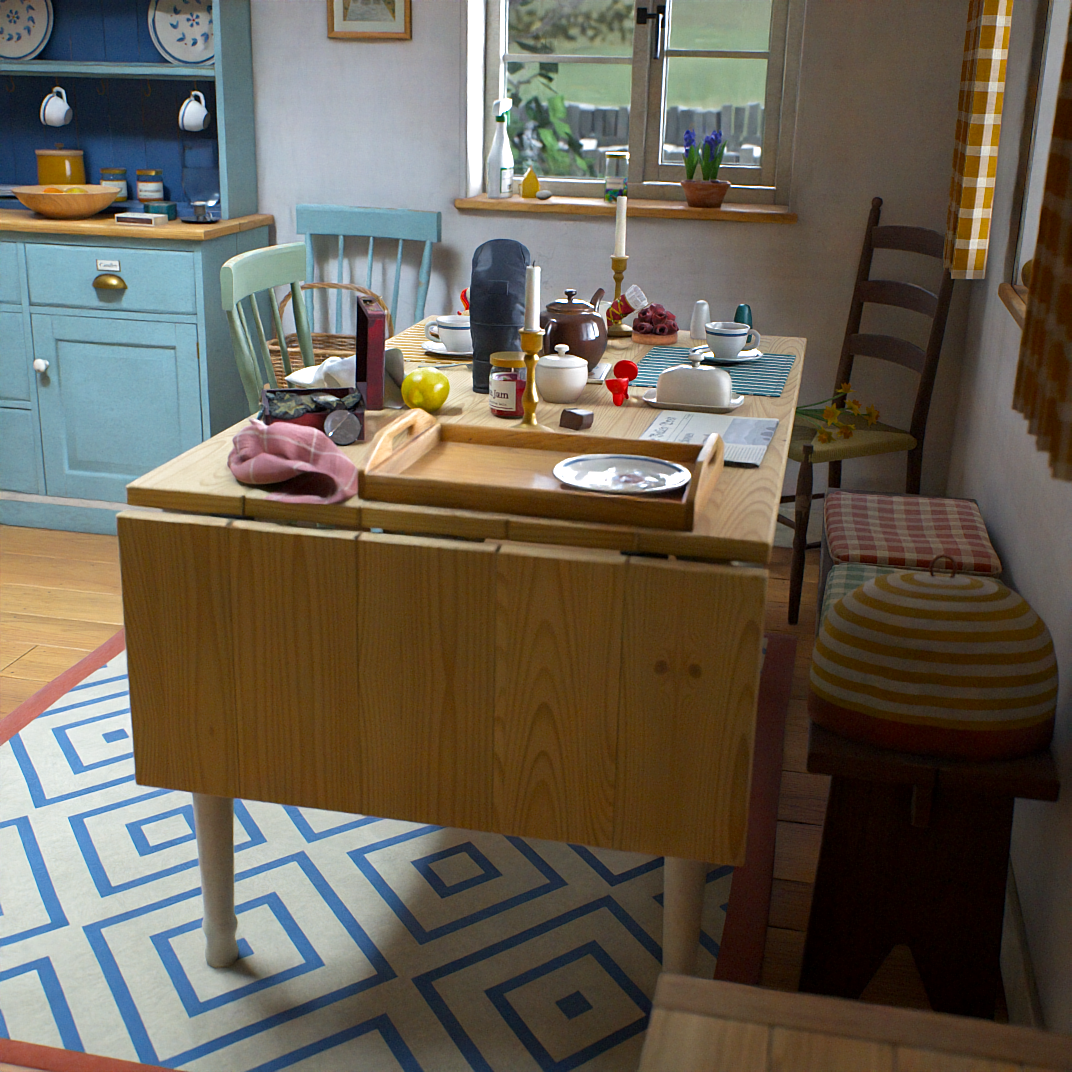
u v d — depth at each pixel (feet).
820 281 12.563
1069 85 4.963
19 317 12.676
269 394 7.119
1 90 13.619
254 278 9.541
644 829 5.934
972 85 8.992
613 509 5.695
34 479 13.156
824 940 6.659
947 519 8.885
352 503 5.904
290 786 6.248
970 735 5.968
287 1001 6.644
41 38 13.259
